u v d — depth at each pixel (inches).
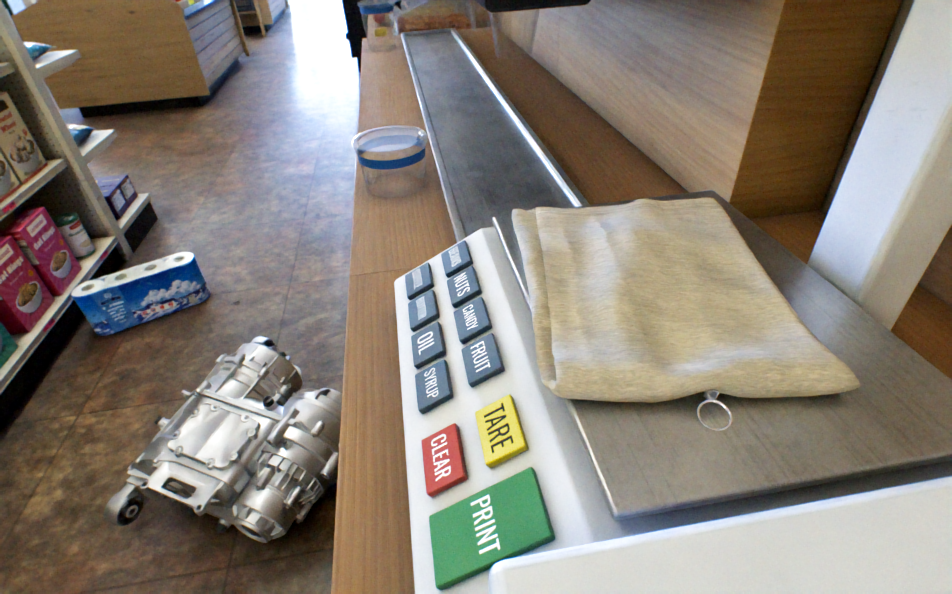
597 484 11.77
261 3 286.21
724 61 25.94
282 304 83.66
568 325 14.47
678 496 10.58
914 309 21.39
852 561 8.71
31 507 56.24
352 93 182.24
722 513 11.06
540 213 19.95
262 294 86.23
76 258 87.69
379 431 17.83
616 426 12.08
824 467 10.93
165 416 65.73
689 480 10.86
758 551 8.93
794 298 15.49
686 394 12.20
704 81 27.82
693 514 11.07
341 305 82.58
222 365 58.13
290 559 50.09
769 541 9.05
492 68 57.53
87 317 77.53
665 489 10.72
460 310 18.03
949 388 12.44
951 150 12.87
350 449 17.29
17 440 63.89
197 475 47.85
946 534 8.99
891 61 13.58
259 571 49.33
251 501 47.27
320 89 188.90
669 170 32.77
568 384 12.38
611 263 16.35
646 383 12.26
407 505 15.54
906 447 11.21
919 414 11.88
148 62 167.61
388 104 48.70
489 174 34.21
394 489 15.99
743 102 24.94
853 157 15.10
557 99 47.08
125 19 159.90
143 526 53.72
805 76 23.66
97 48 163.21
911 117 13.23
